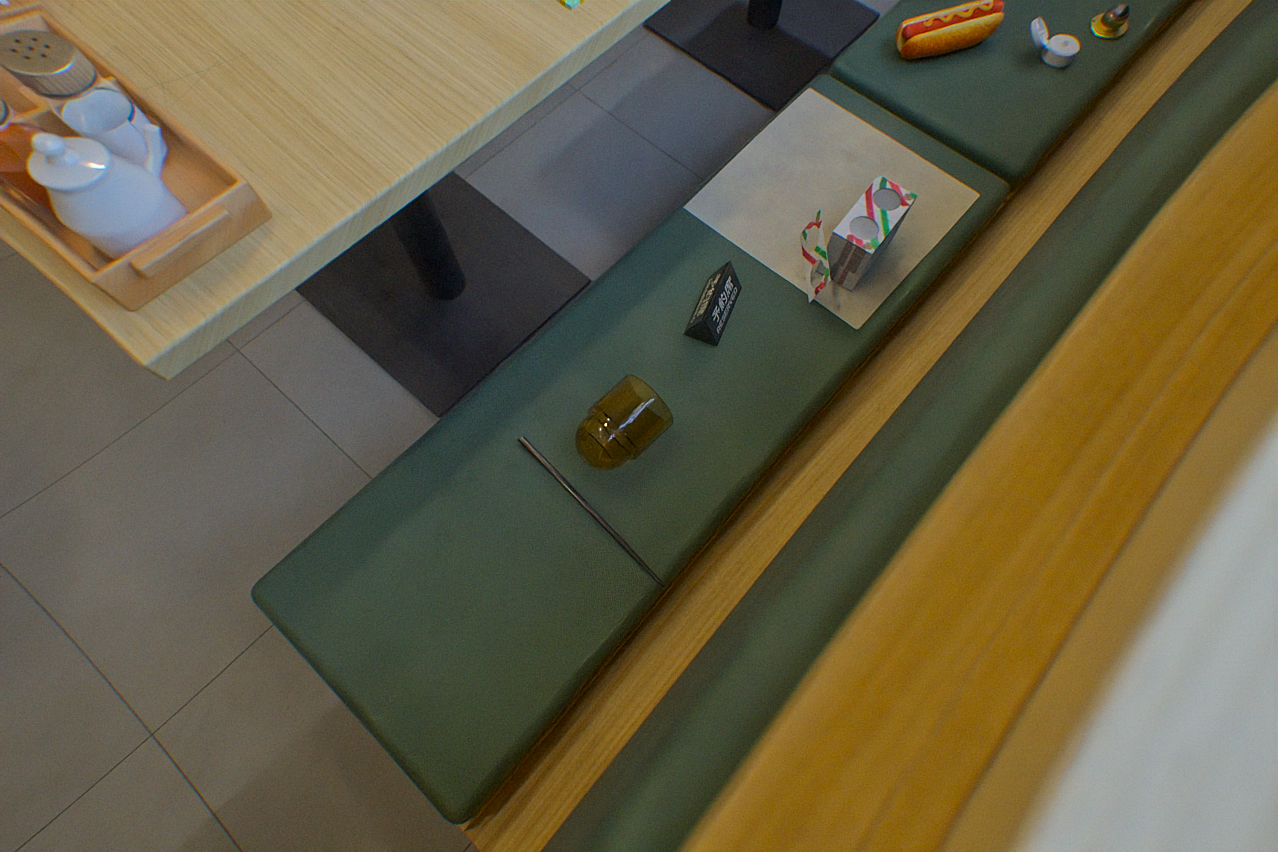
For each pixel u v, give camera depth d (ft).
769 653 0.893
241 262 1.710
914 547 0.864
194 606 3.642
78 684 3.500
